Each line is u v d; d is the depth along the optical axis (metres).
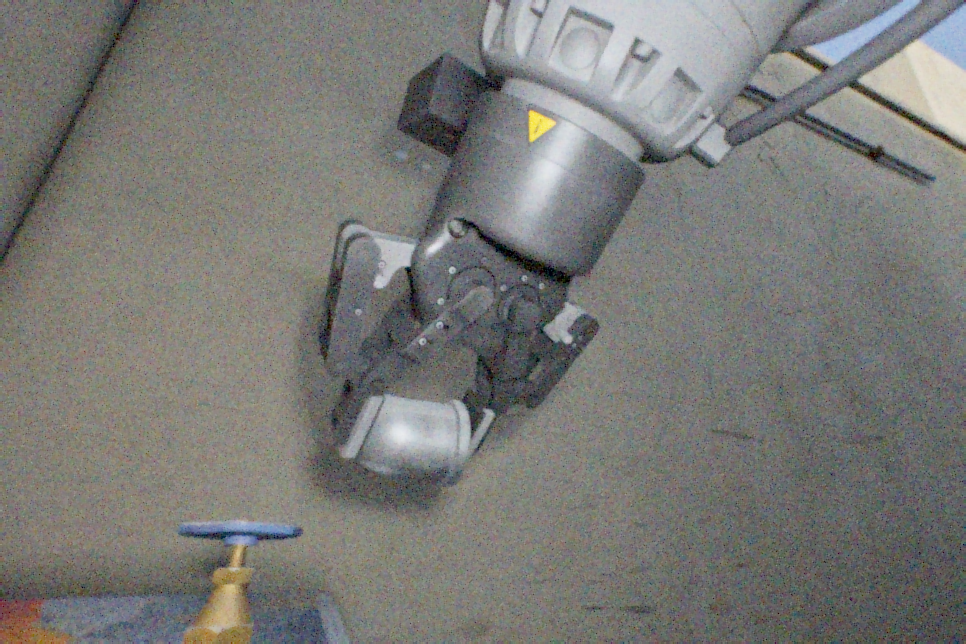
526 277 0.192
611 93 0.135
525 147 0.149
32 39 0.494
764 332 1.005
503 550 0.617
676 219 1.018
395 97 0.815
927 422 1.140
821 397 1.006
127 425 0.502
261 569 0.505
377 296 0.671
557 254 0.160
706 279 0.988
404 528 0.578
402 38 0.873
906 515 0.983
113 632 0.337
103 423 0.494
